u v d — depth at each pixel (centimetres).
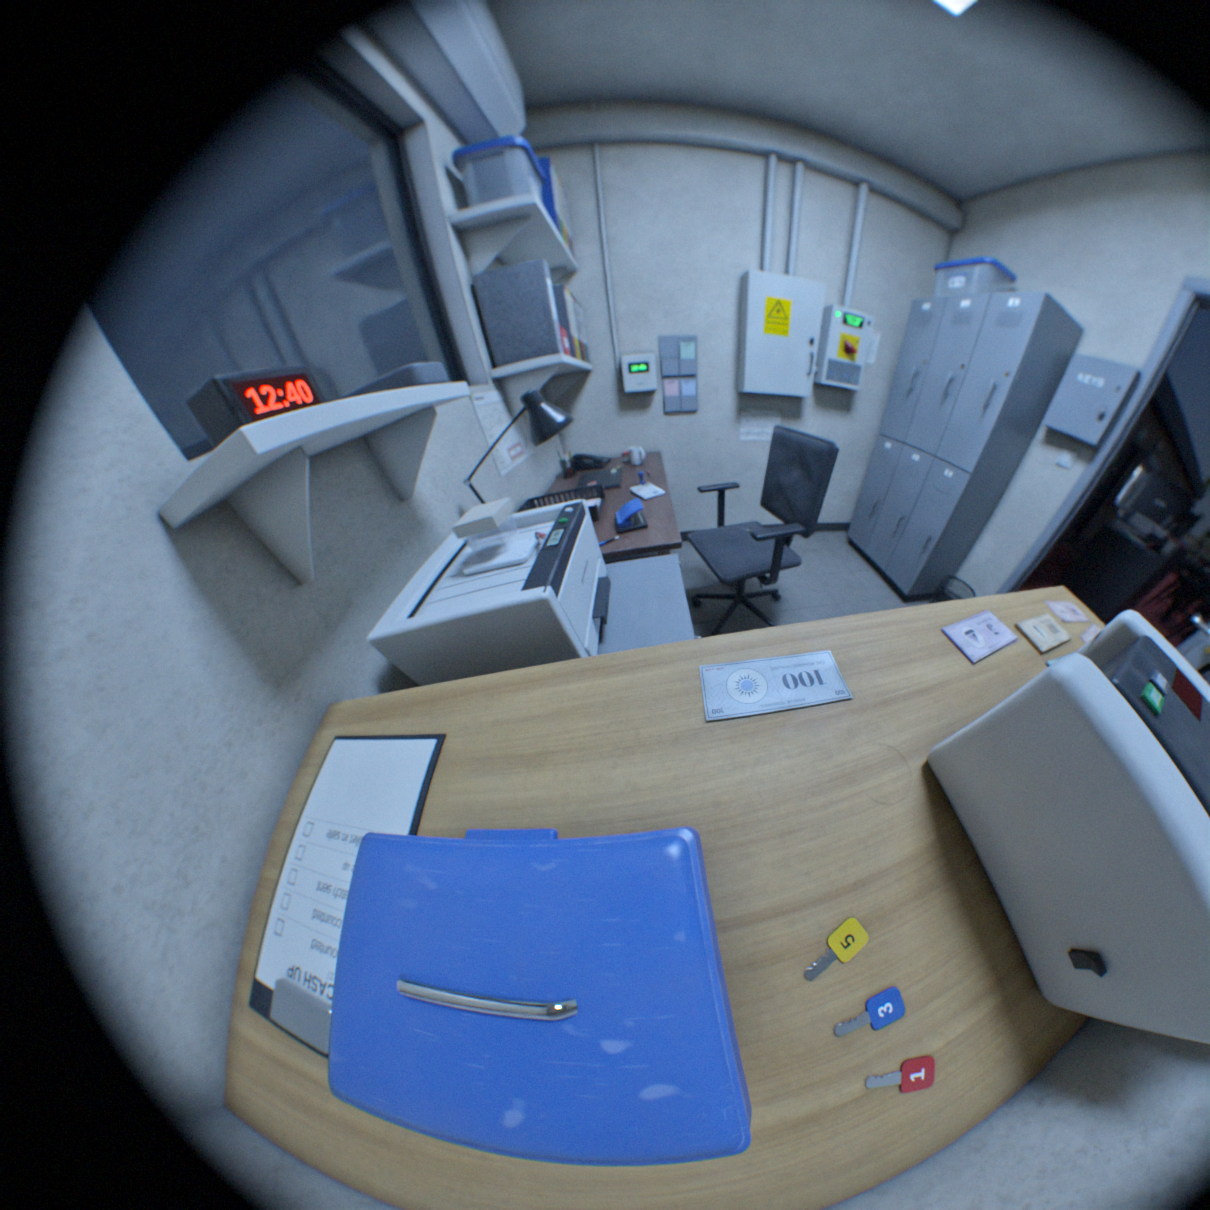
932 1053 7.9
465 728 23.7
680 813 20.4
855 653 31.2
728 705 26.6
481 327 52.6
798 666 29.9
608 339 104.4
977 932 12.8
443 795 19.1
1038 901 10.4
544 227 39.3
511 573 41.6
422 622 29.9
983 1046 7.3
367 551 31.5
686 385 132.9
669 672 29.2
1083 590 152.5
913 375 111.4
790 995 12.0
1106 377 43.2
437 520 49.8
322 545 22.8
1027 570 113.7
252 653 13.2
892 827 19.2
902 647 31.9
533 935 8.9
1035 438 86.8
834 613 167.3
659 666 29.6
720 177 49.6
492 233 32.3
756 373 124.7
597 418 136.2
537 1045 5.7
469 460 60.2
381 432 28.0
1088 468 67.8
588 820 19.5
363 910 7.3
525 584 34.5
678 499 191.9
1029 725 12.4
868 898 15.9
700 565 197.3
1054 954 8.2
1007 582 125.6
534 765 22.0
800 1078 8.2
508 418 79.1
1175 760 6.1
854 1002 11.3
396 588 38.5
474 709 25.2
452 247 28.6
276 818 12.4
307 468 12.9
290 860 10.5
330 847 12.9
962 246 63.5
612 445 151.3
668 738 24.5
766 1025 10.7
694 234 70.8
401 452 32.1
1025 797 12.5
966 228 54.7
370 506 31.1
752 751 23.8
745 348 113.6
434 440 45.4
